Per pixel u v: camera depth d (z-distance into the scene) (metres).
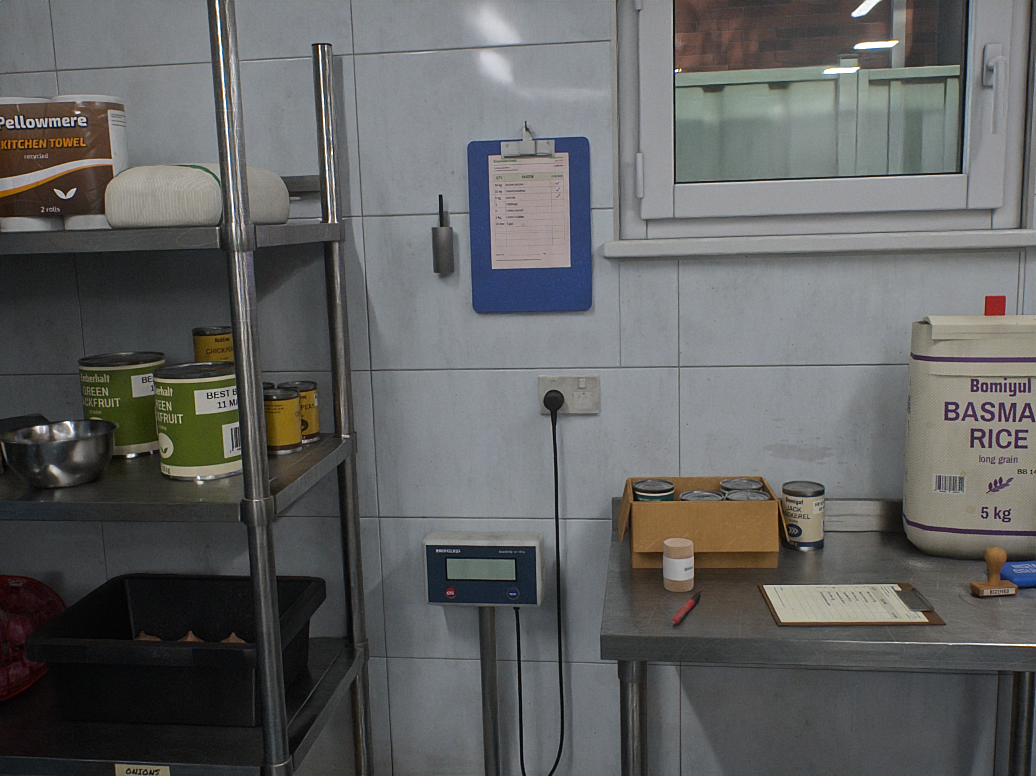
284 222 1.794
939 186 1.818
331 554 2.087
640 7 1.828
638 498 1.826
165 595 2.007
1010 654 1.404
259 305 2.019
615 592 1.639
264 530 1.542
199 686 1.719
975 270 1.831
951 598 1.570
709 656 1.461
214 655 1.668
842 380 1.894
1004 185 1.824
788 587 1.626
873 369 1.883
